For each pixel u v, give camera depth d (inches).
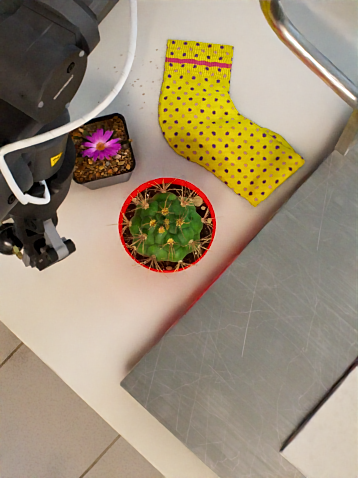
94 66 37.44
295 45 33.73
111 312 34.90
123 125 34.34
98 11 20.72
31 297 35.11
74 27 20.05
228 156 36.16
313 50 33.71
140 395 32.78
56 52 19.63
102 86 37.21
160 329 34.69
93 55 37.56
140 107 36.94
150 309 34.89
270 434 32.33
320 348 33.04
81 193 36.10
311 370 32.85
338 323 33.25
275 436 32.31
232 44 37.54
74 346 34.61
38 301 35.07
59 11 19.94
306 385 32.73
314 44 37.46
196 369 32.96
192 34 37.69
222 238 35.51
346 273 33.70
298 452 31.09
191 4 38.04
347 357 32.94
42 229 26.34
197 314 33.46
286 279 33.70
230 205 35.83
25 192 22.56
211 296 33.61
